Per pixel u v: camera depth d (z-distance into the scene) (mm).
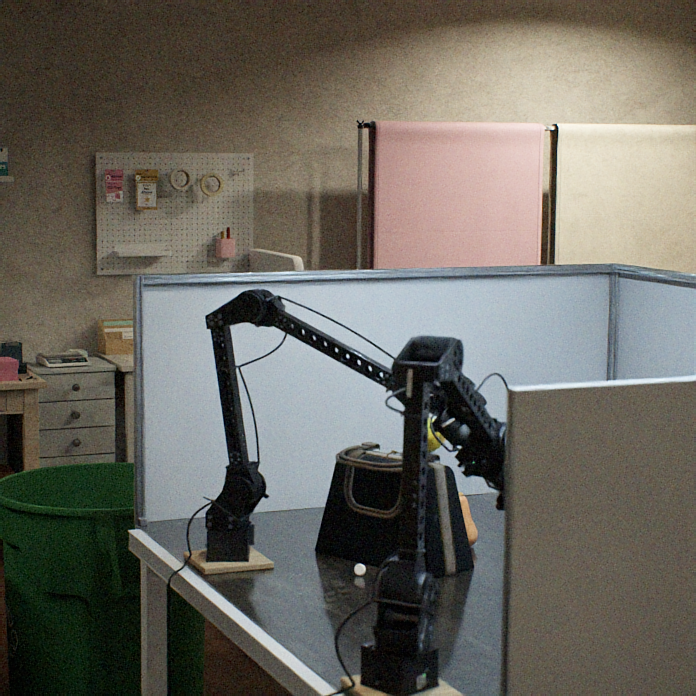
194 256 7664
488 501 4104
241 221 7734
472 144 7811
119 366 7117
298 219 7870
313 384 3974
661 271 4038
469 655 2877
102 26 7388
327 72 7837
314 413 3984
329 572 3418
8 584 4414
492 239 7912
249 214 7745
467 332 4120
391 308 4030
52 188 7388
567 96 8363
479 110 8177
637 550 2184
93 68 7395
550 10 8265
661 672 2223
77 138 7405
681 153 8276
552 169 8080
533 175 7959
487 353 4149
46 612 4300
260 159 7758
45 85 7320
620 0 8416
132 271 7556
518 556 2114
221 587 3296
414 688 2631
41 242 7398
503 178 7897
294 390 3956
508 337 4167
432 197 7761
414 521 2659
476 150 7823
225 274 3831
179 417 3851
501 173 7890
